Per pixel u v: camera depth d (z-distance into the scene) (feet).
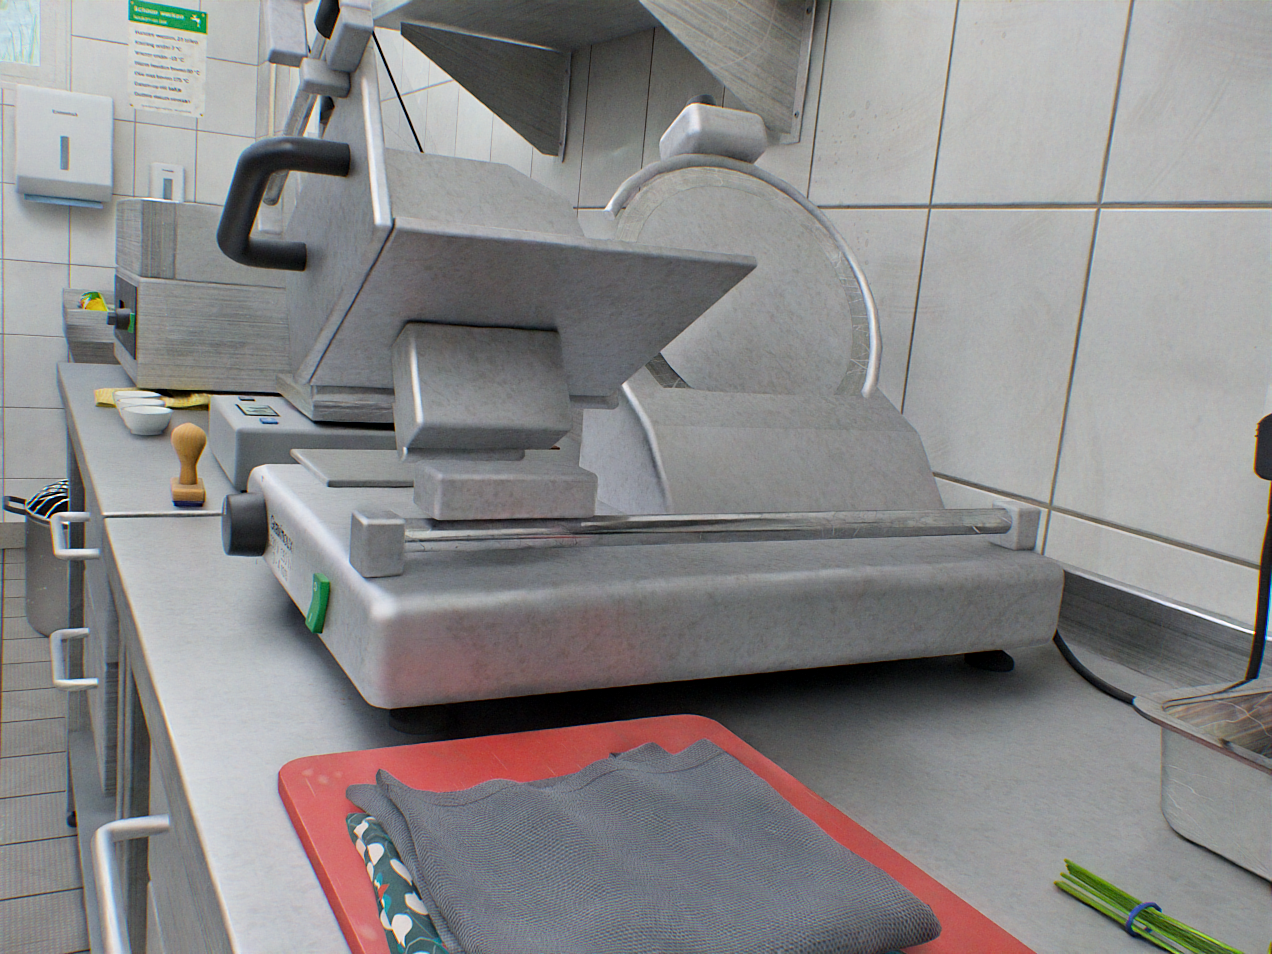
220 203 13.642
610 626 2.201
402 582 2.076
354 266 2.015
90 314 12.168
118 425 4.993
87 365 6.914
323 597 2.233
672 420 2.801
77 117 12.407
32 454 13.252
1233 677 2.667
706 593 2.297
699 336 3.013
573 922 1.355
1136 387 2.972
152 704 2.236
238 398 4.520
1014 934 1.632
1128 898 1.680
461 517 2.115
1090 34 3.097
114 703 3.973
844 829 1.821
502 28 5.524
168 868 2.343
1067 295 3.166
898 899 1.467
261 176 2.015
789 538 2.537
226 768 1.905
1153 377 2.928
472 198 2.832
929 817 1.974
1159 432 2.913
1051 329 3.215
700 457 2.774
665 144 3.296
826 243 3.343
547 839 1.530
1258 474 2.453
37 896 6.602
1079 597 3.051
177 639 2.478
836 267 3.331
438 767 1.902
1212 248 2.784
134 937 3.563
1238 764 1.858
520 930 1.334
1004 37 3.365
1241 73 2.717
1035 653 2.972
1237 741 2.137
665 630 2.262
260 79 13.407
